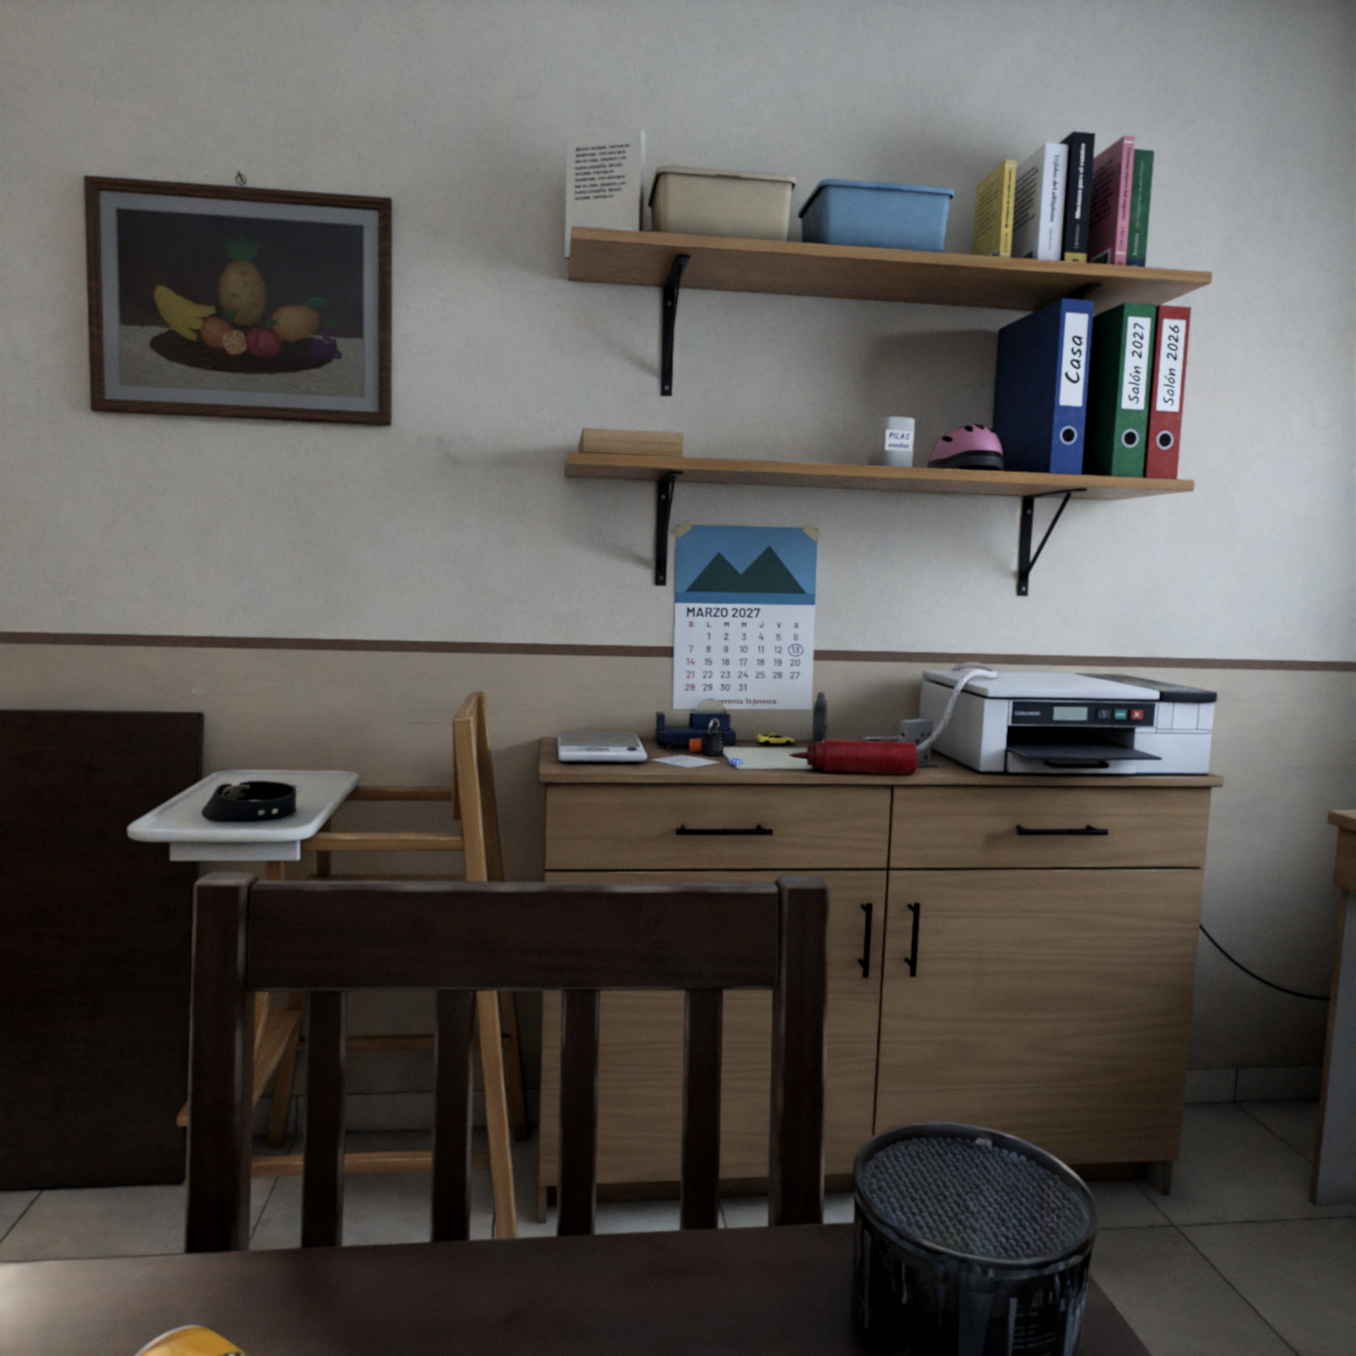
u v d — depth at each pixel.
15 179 1.776
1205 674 2.139
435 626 1.943
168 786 1.870
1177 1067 1.854
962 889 1.767
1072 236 1.812
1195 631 2.126
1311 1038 2.263
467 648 1.955
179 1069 1.847
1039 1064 1.821
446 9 1.828
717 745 1.836
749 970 0.694
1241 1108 2.234
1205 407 2.076
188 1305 0.519
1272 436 2.099
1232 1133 2.127
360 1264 0.554
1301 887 2.220
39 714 1.849
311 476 1.887
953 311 1.994
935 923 1.768
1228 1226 1.817
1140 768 1.775
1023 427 1.895
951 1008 1.789
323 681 1.930
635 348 1.931
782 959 0.693
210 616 1.893
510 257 1.886
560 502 1.945
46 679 1.872
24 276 1.795
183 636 1.892
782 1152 0.689
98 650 1.877
